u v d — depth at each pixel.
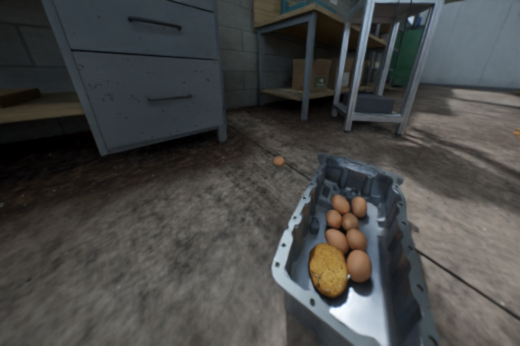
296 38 1.847
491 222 0.451
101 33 0.466
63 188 0.520
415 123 1.342
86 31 0.447
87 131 0.962
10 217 0.418
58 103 0.585
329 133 1.061
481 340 0.249
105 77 0.493
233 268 0.328
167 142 0.858
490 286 0.313
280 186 0.563
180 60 0.619
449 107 2.070
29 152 0.719
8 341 0.233
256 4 1.443
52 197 0.484
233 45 1.468
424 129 1.202
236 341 0.240
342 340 0.199
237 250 0.360
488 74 5.293
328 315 0.195
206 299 0.283
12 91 0.578
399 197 0.395
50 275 0.307
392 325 0.241
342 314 0.264
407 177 0.636
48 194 0.495
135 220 0.422
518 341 0.249
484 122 1.442
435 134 1.108
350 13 1.083
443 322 0.266
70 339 0.237
